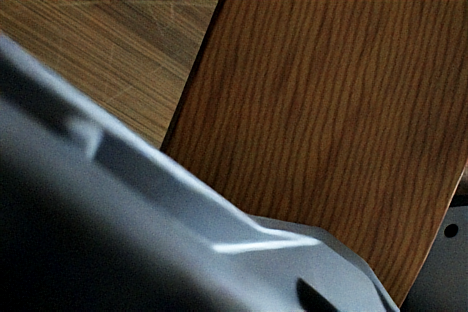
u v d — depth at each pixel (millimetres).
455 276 279
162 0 225
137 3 223
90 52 225
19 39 218
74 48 223
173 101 237
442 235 271
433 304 281
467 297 285
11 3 214
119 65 229
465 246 275
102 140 50
